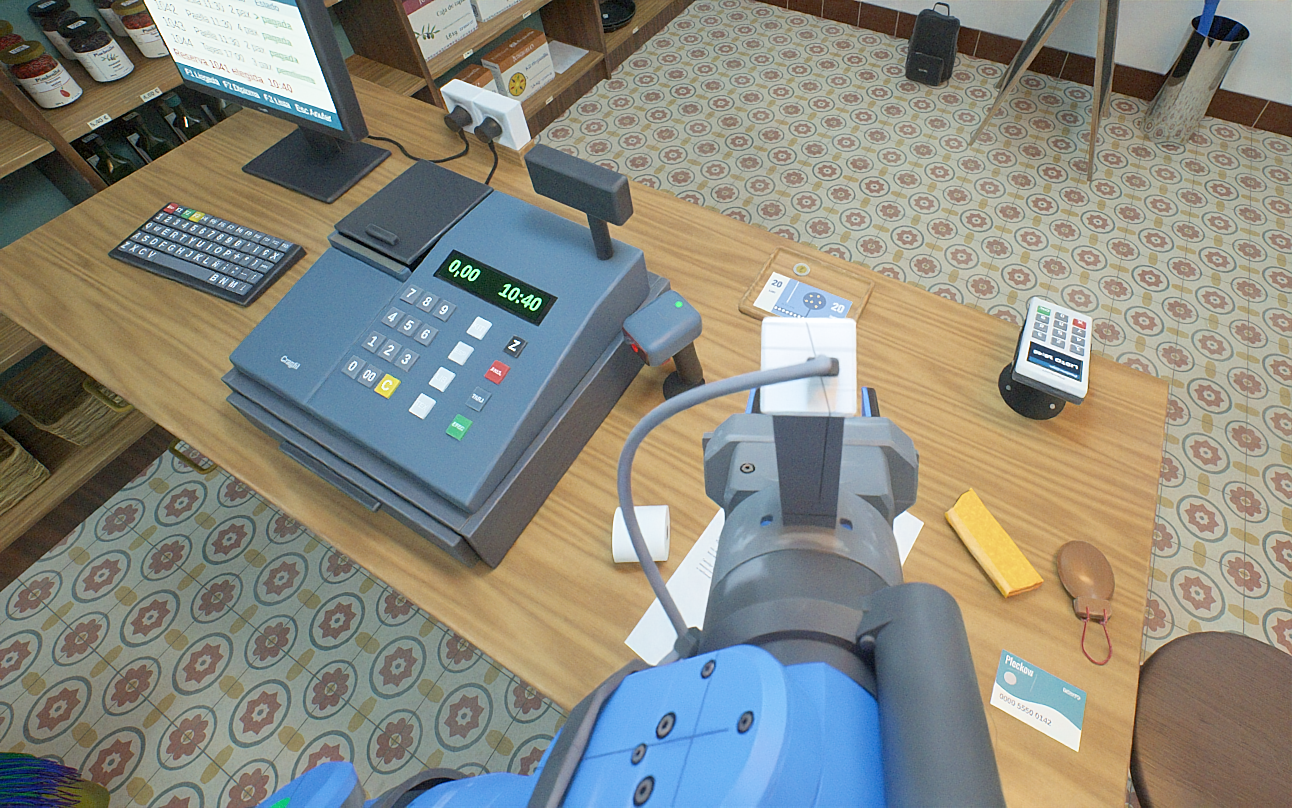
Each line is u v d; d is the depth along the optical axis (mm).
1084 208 2544
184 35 1100
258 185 1217
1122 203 2563
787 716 193
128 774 1395
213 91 1163
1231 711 858
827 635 247
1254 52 2707
